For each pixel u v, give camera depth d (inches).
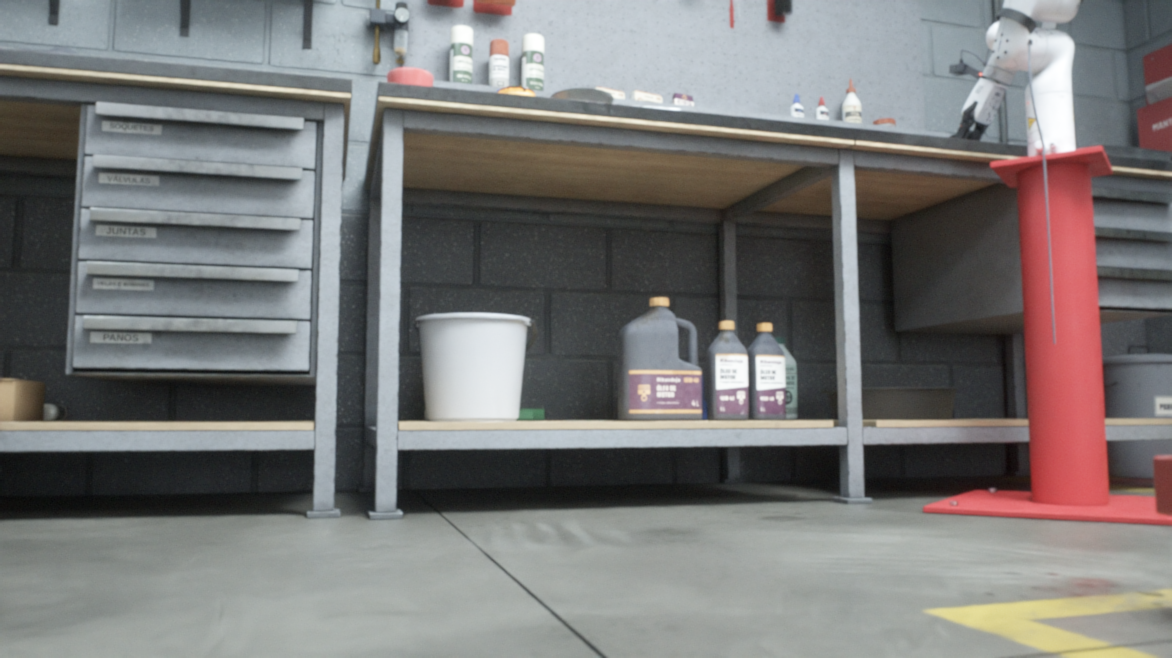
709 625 34.16
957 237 102.53
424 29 102.46
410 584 42.57
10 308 88.99
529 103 74.52
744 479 108.86
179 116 69.41
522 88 76.21
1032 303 75.98
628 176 94.23
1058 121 76.41
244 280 70.88
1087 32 130.45
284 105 72.79
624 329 85.01
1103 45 131.06
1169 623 33.64
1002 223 95.56
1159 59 126.51
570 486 101.94
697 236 110.19
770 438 79.38
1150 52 128.12
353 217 99.10
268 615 35.79
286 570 46.29
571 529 63.31
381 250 71.66
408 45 101.78
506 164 89.66
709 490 96.09
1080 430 72.81
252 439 69.74
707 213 108.26
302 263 72.21
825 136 81.97
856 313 82.90
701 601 38.61
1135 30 130.68
